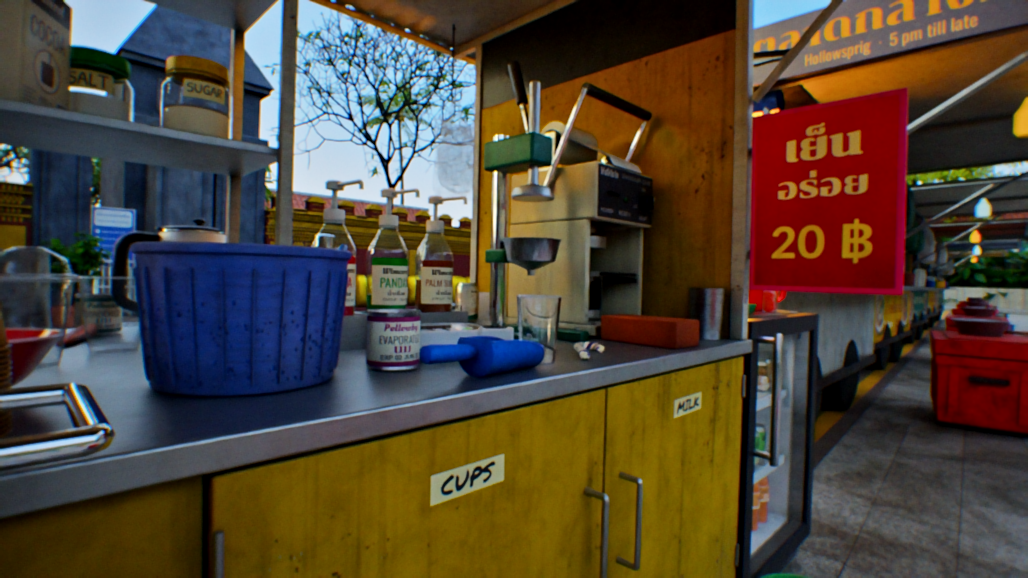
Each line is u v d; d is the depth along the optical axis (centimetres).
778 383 128.6
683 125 129.1
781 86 248.2
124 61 76.0
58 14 66.0
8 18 58.9
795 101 275.6
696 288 117.2
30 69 61.1
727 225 121.2
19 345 46.3
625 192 121.9
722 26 121.9
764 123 115.1
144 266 52.6
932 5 198.7
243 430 42.3
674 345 99.4
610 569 81.2
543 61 162.9
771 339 130.0
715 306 115.9
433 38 186.8
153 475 37.5
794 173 110.6
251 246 51.8
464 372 70.9
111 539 37.3
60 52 66.8
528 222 128.7
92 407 19.2
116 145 73.7
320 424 46.6
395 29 175.8
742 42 117.7
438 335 78.5
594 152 135.2
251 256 52.2
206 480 83.3
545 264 106.2
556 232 122.0
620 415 81.8
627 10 140.8
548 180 121.6
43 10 63.0
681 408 96.3
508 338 89.3
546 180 121.8
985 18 187.4
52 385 22.6
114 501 37.4
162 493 39.6
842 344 370.8
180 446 38.7
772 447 129.3
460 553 59.2
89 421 17.5
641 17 137.7
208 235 104.3
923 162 401.7
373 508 51.0
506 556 64.5
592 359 85.1
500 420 63.2
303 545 46.1
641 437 86.5
